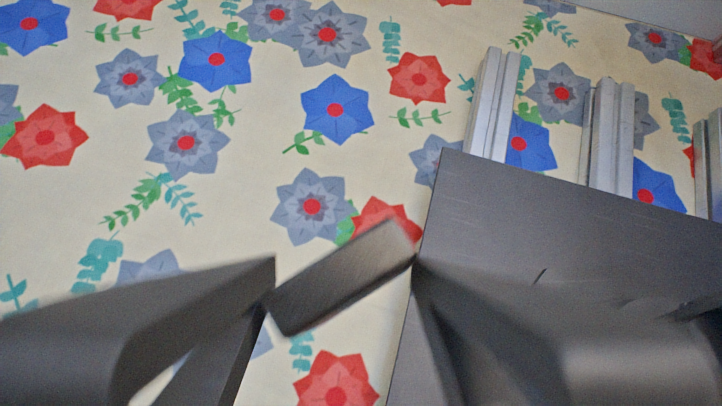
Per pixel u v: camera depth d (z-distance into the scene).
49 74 0.515
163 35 0.550
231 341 0.103
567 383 0.055
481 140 0.488
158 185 0.477
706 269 0.448
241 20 0.570
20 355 0.054
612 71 0.596
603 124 0.511
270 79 0.541
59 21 0.544
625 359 0.056
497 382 0.096
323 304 0.102
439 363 0.106
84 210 0.460
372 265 0.103
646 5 0.611
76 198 0.464
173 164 0.488
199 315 0.077
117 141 0.492
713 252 0.456
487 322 0.078
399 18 0.596
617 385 0.055
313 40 0.569
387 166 0.511
